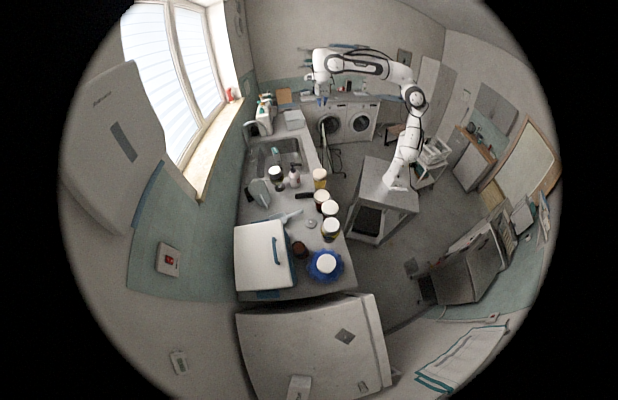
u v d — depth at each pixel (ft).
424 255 4.489
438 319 1.896
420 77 6.846
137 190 0.510
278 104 6.449
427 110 1.672
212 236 1.807
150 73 0.840
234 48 3.011
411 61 6.128
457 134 5.856
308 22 4.395
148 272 0.558
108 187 0.240
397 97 7.836
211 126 2.948
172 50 1.063
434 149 5.499
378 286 4.102
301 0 3.219
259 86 6.908
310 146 4.160
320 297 3.203
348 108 7.168
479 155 4.541
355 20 4.294
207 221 1.774
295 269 2.199
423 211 5.755
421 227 5.282
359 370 0.816
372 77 7.323
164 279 0.708
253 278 1.561
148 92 0.954
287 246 2.003
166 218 0.999
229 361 0.769
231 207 2.689
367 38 5.206
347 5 3.500
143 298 0.374
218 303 1.359
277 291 1.597
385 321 3.201
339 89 7.442
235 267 1.640
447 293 2.092
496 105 2.467
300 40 5.225
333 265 1.802
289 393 0.456
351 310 1.508
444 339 0.943
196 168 1.986
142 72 0.665
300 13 3.899
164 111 1.437
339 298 2.209
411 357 1.045
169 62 1.167
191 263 1.187
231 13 2.030
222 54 2.731
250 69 5.280
